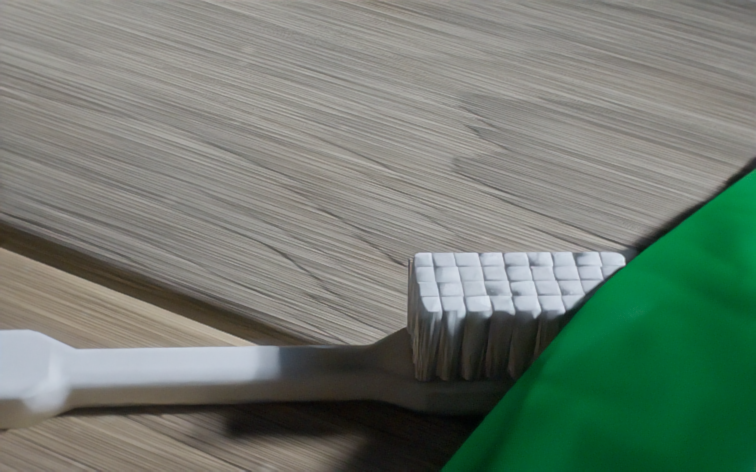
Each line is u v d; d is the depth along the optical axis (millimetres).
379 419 157
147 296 175
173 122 199
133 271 175
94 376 153
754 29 229
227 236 180
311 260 178
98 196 185
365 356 158
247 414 156
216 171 191
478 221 186
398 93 208
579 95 211
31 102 201
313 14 225
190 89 206
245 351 157
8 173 188
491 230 185
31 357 154
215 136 197
